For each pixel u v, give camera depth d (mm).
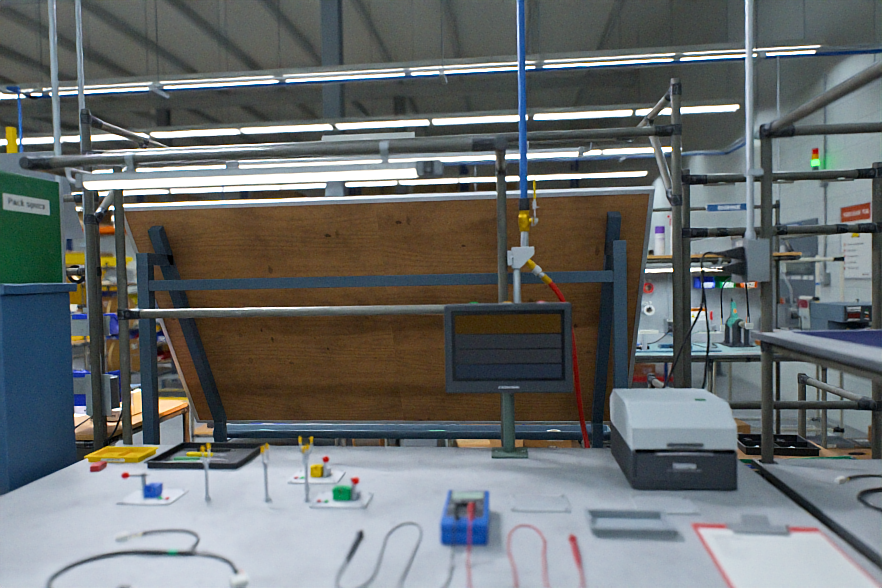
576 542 1159
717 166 8761
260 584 1025
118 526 1281
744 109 7961
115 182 1522
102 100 15292
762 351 1623
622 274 1933
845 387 5561
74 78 14209
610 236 2039
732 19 8316
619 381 1946
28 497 1467
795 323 4180
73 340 5195
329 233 2161
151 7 10626
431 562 1091
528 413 2525
